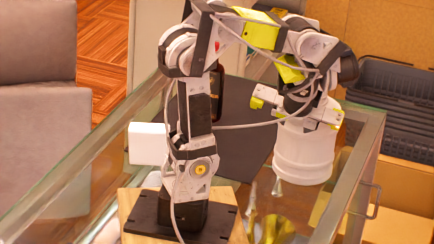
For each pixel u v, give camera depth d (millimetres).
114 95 4055
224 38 1392
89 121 2569
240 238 1556
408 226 3003
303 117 1584
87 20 4774
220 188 1688
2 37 2985
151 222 1562
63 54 3117
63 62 3133
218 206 1620
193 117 1454
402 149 3541
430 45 3698
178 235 1461
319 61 1477
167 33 1421
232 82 2119
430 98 3719
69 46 3123
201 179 1510
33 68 3069
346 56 1527
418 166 3362
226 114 1979
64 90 2516
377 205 2108
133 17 3021
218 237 1538
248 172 1776
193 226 1541
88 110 2550
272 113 1622
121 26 4740
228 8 1440
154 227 1549
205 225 1566
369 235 2988
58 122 2544
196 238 1531
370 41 3782
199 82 1430
